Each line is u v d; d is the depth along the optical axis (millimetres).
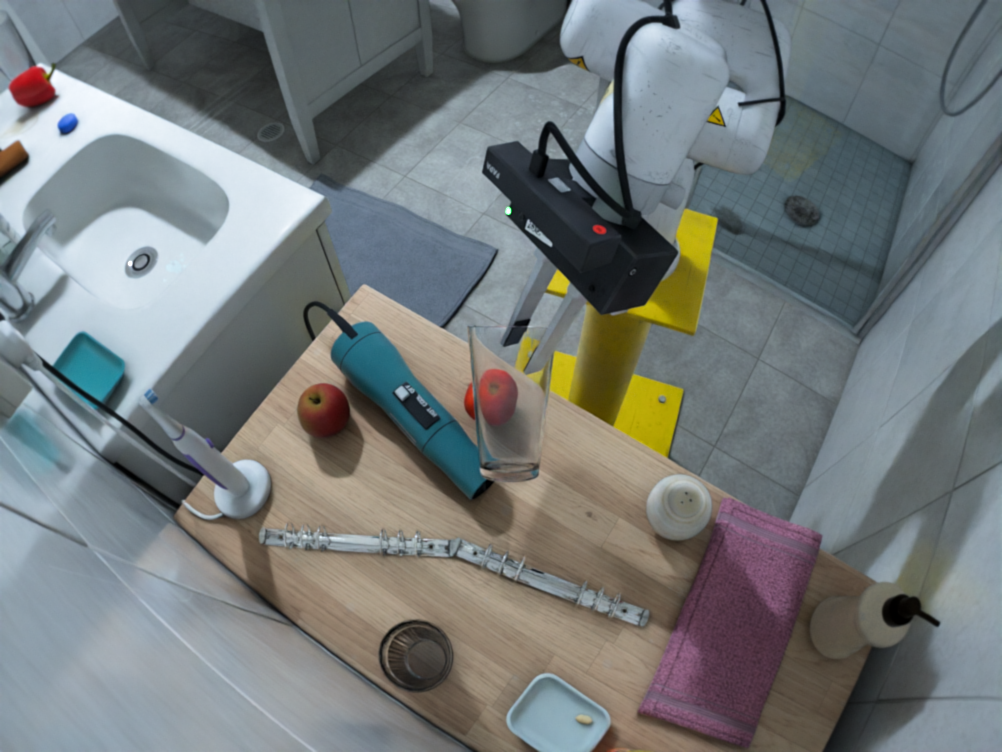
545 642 665
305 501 736
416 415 719
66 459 492
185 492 925
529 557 707
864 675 682
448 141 2080
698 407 1653
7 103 1048
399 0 1856
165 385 769
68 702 140
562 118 2126
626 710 630
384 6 1824
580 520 724
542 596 688
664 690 626
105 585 271
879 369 1393
